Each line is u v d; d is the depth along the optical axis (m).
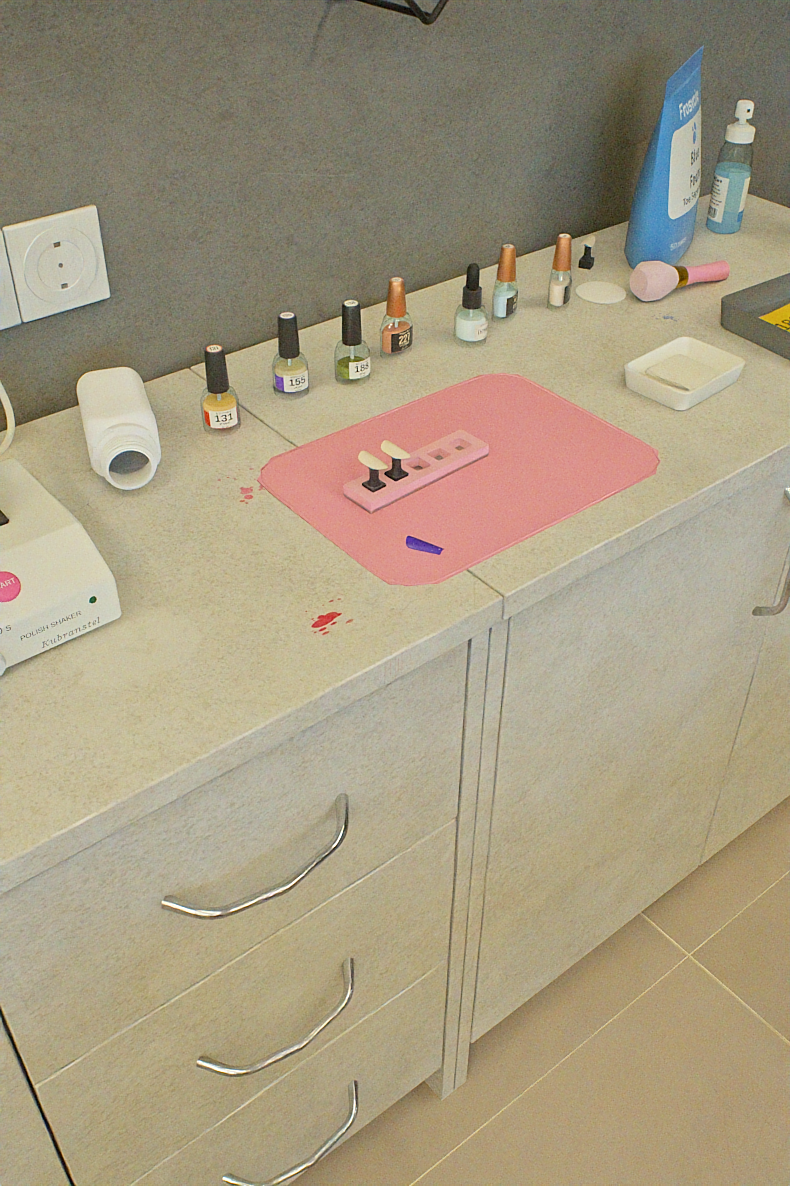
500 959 1.186
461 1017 1.199
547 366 1.091
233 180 1.028
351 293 1.186
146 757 0.693
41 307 0.964
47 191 0.924
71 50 0.878
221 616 0.798
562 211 1.326
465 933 1.097
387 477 0.914
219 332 1.105
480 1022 1.242
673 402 1.021
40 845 0.642
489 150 1.206
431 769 0.898
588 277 1.255
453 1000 1.162
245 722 0.717
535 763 1.008
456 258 1.256
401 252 1.201
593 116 1.279
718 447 0.977
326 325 1.158
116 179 0.956
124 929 0.751
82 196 0.945
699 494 0.924
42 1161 0.830
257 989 0.901
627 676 1.037
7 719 0.718
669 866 1.375
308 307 1.159
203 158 0.998
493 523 0.884
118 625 0.790
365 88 1.068
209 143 0.994
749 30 1.373
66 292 0.970
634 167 1.367
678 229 1.240
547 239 1.334
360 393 1.048
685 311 1.189
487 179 1.225
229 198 1.035
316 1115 1.094
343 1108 1.126
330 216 1.118
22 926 0.685
